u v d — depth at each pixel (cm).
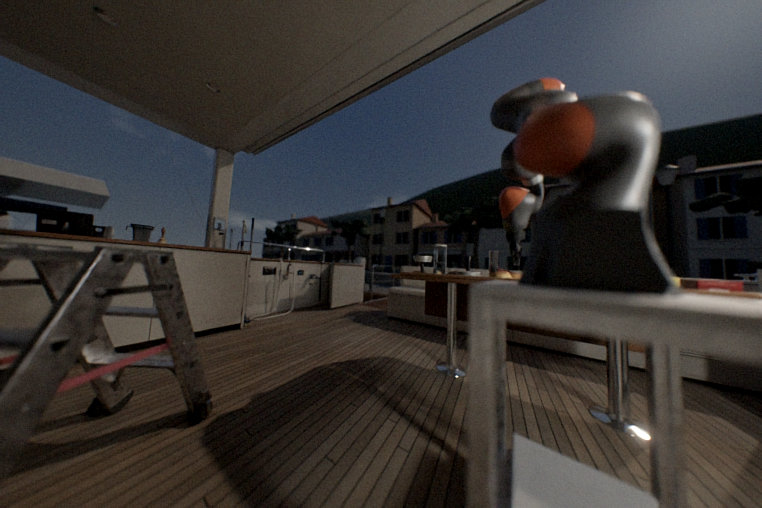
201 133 209.0
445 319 242.9
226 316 198.9
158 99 165.2
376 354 167.2
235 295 205.6
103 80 149.8
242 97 158.8
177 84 149.9
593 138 40.2
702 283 67.8
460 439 86.7
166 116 184.7
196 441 79.3
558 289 38.5
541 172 48.3
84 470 66.6
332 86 146.2
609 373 105.0
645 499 44.4
